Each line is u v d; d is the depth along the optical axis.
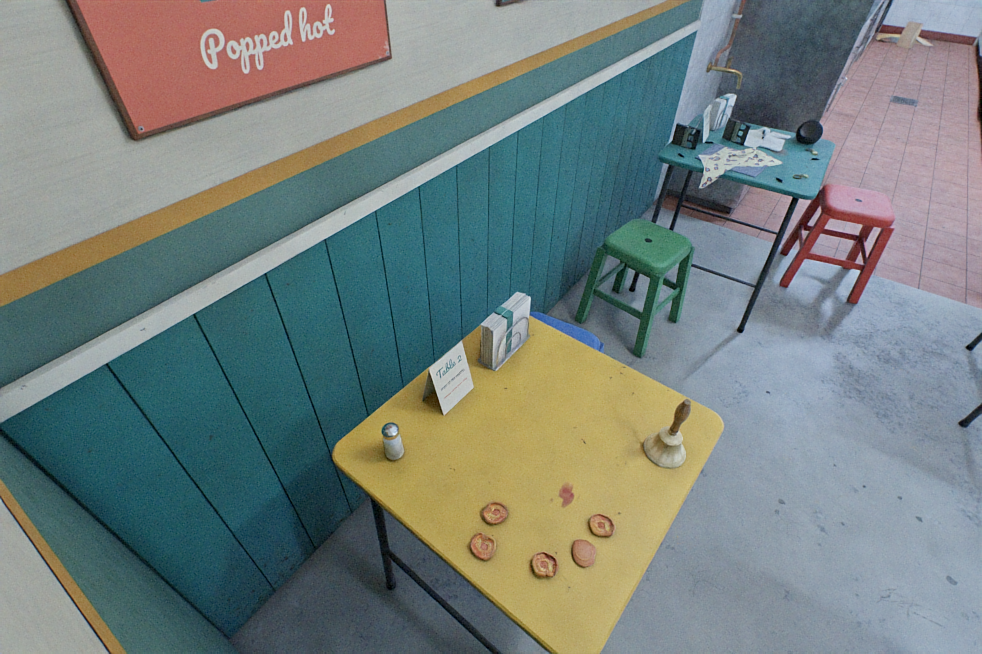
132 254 0.775
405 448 1.006
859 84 5.053
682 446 1.003
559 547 0.862
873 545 1.586
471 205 1.483
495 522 0.883
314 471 1.379
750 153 2.025
